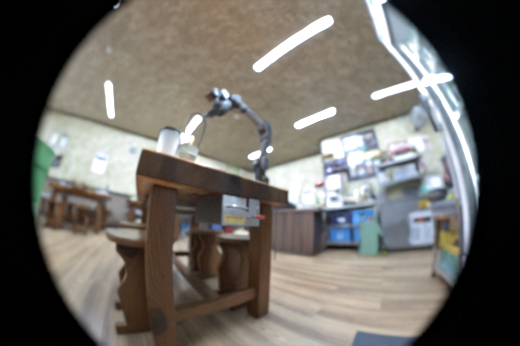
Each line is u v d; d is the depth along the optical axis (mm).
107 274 661
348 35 1032
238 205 546
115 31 768
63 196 1421
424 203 1262
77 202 1922
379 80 1503
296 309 667
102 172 2467
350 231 2104
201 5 828
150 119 2715
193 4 798
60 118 1541
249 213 578
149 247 357
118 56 1127
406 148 1946
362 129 2707
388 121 2254
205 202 602
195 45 1322
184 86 1991
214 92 607
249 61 1626
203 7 855
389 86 1529
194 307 421
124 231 488
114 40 876
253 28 1155
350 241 2055
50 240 599
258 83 2014
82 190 1492
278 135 3480
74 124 1876
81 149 2065
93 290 421
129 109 2270
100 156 2444
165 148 409
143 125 2889
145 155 337
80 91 1360
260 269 659
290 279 1159
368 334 330
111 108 2060
